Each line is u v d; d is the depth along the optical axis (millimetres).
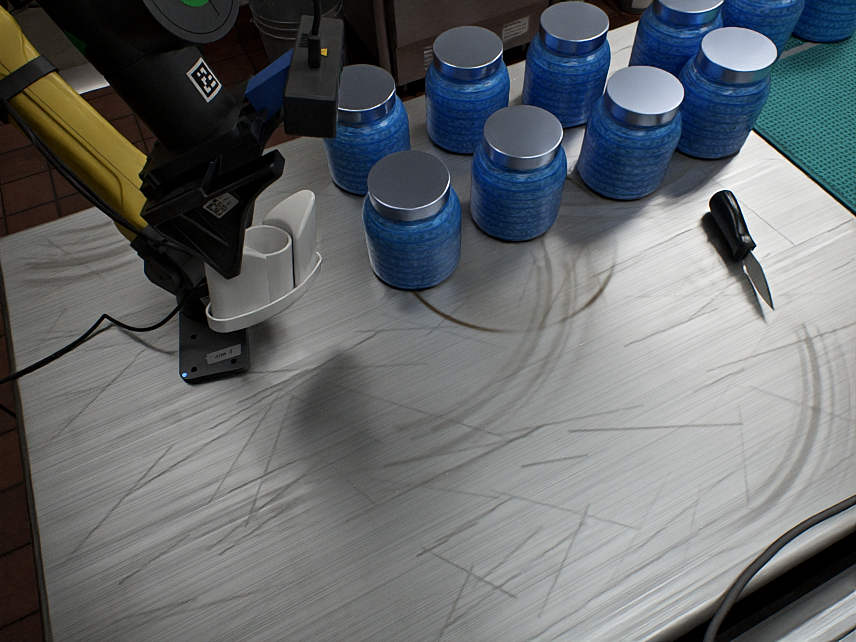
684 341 647
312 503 566
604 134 698
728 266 698
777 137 804
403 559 537
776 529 542
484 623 508
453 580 527
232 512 564
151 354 657
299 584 529
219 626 513
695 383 620
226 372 634
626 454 582
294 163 809
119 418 618
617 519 550
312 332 666
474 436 596
